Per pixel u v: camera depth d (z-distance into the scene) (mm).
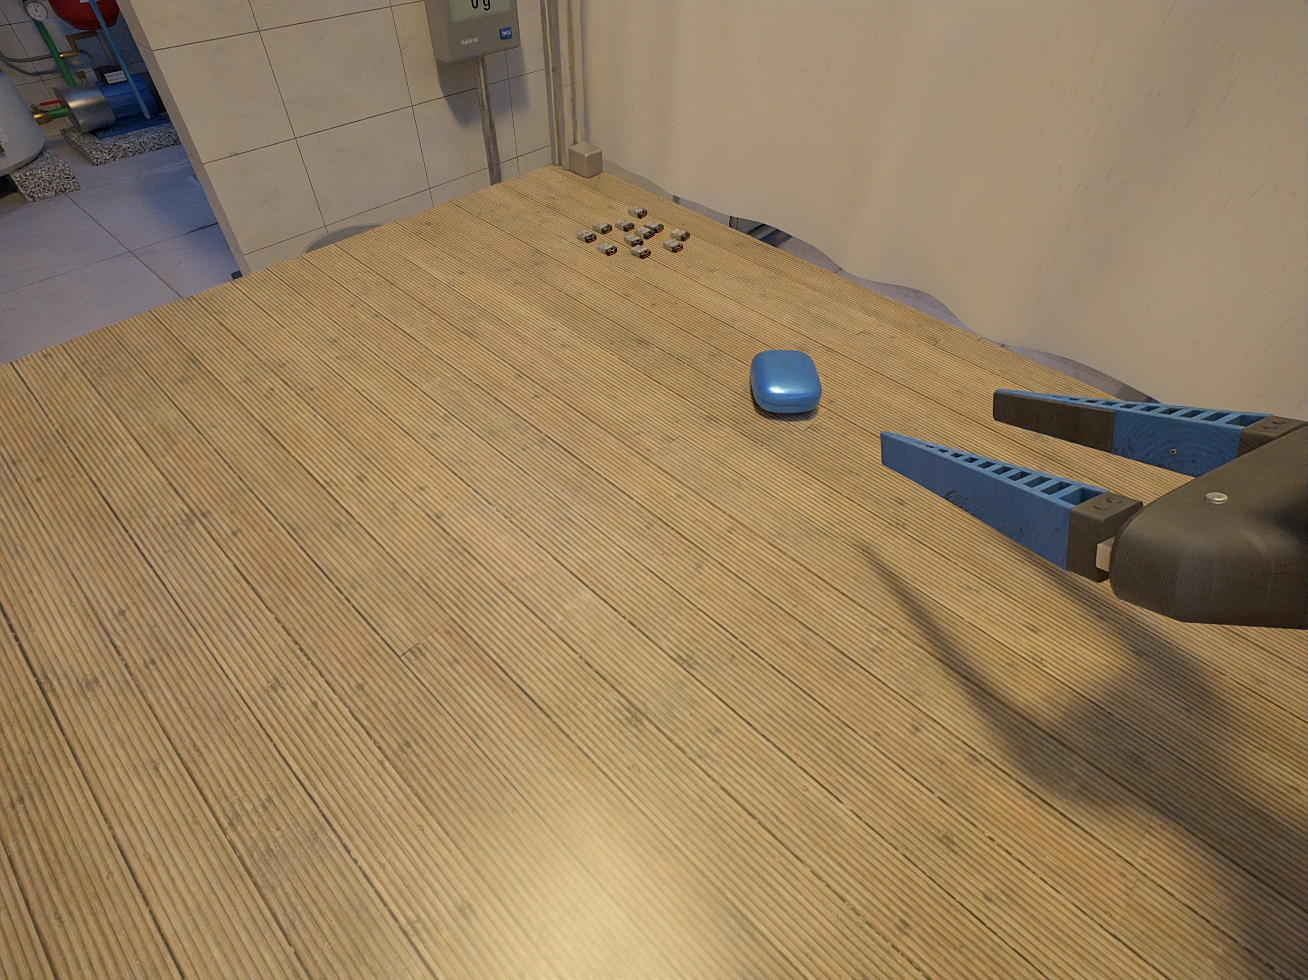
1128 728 343
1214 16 393
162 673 348
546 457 463
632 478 452
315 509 426
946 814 312
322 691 344
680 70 659
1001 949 277
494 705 341
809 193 652
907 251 606
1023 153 497
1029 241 513
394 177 1685
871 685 355
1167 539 215
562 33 684
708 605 386
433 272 623
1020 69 482
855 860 298
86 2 2519
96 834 296
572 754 326
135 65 3005
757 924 280
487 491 440
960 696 352
